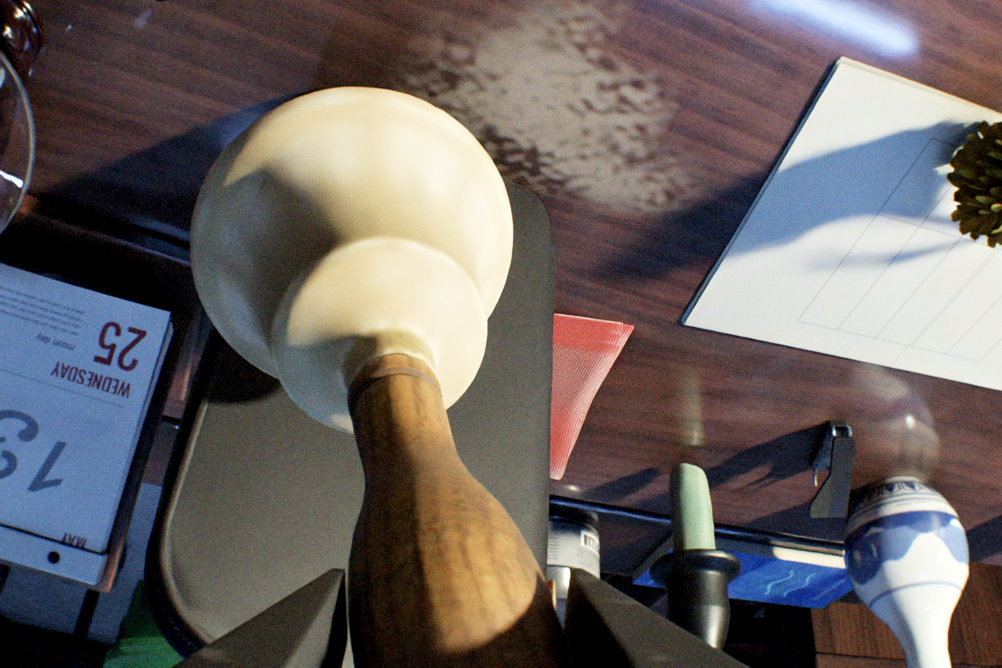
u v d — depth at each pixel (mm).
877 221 374
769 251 394
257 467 230
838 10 295
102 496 380
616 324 442
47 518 368
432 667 81
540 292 340
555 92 333
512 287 331
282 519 226
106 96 342
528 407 301
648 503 600
